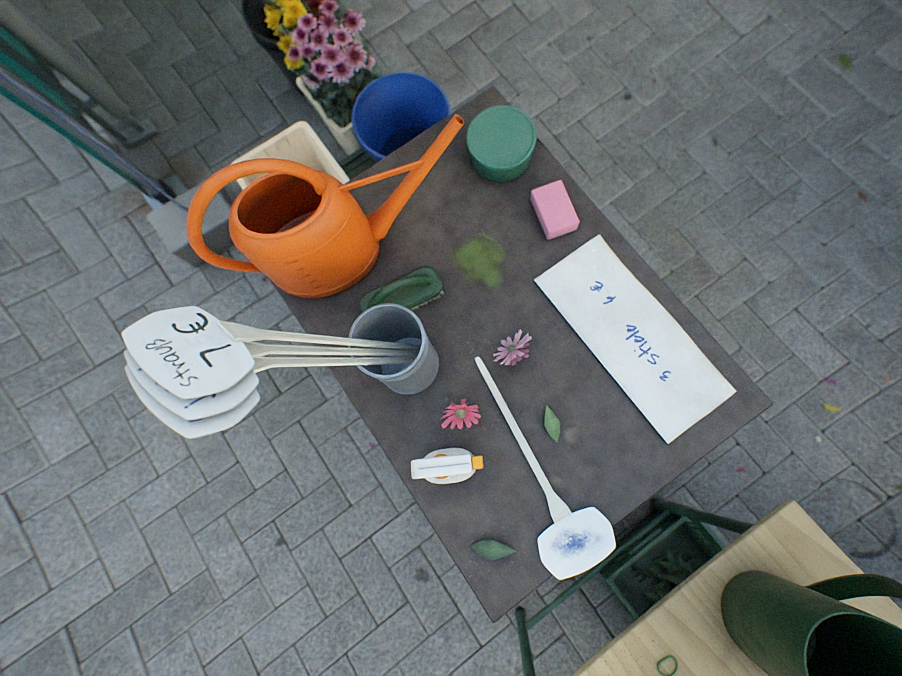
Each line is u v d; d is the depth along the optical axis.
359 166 1.590
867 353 1.680
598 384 0.892
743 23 1.987
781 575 0.867
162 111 2.006
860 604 0.857
